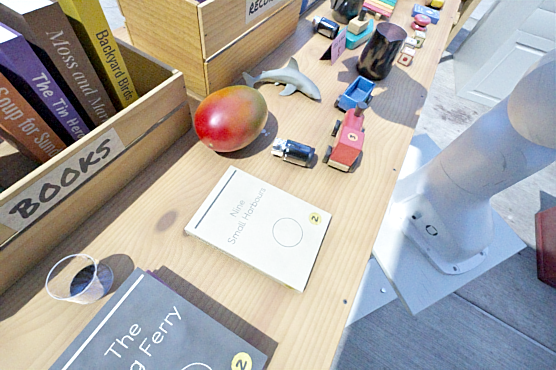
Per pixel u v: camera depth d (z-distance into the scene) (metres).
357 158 0.469
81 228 0.366
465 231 0.449
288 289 0.362
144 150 0.405
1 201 0.256
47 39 0.263
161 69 0.400
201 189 0.426
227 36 0.461
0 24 0.245
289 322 0.341
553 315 1.157
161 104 0.386
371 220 0.441
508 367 1.017
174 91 0.396
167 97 0.390
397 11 0.908
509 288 1.196
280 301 0.353
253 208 0.399
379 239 0.506
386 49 0.587
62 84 0.313
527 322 1.123
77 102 0.332
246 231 0.378
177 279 0.349
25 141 0.290
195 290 0.345
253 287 0.357
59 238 0.345
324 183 0.468
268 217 0.395
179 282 0.347
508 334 1.084
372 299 1.068
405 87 0.667
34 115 0.285
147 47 0.501
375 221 0.441
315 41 0.723
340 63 0.683
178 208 0.403
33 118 0.286
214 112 0.399
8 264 0.297
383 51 0.593
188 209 0.404
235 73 0.552
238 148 0.435
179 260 0.362
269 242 0.374
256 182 0.425
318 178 0.472
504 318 1.118
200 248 0.375
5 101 0.256
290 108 0.561
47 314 0.308
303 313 0.349
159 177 0.426
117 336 0.275
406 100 0.638
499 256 0.525
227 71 0.520
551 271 1.197
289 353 0.322
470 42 2.066
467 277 0.490
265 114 0.448
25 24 0.247
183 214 0.399
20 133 0.282
